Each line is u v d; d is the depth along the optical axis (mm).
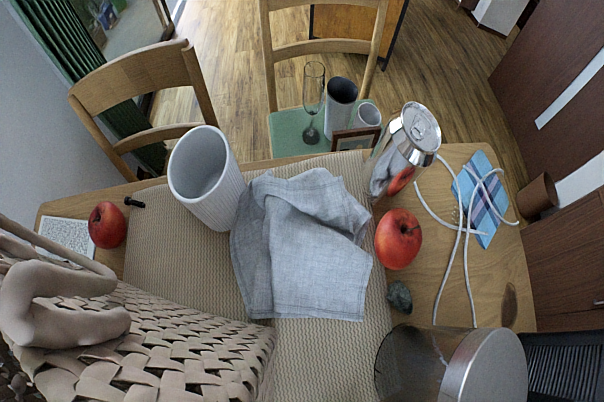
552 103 808
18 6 178
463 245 274
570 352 98
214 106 1248
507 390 84
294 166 312
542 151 955
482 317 234
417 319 242
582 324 379
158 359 74
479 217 285
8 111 260
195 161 237
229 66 1371
